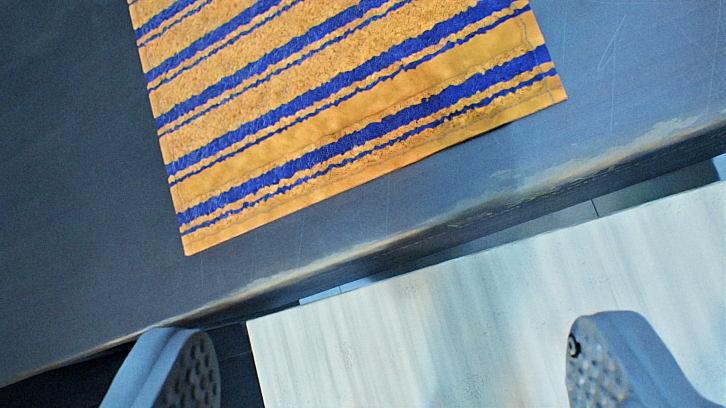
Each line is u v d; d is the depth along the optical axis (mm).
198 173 362
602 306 312
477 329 343
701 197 294
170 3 385
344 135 314
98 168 413
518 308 333
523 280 332
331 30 323
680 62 244
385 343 370
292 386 401
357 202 312
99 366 782
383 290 373
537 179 268
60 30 445
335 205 319
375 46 309
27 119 457
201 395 98
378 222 305
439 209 290
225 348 1045
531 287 330
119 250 397
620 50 255
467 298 347
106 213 406
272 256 336
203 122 363
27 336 438
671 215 299
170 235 376
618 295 308
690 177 899
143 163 392
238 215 345
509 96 273
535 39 269
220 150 355
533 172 269
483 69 280
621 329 86
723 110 236
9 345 447
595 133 258
